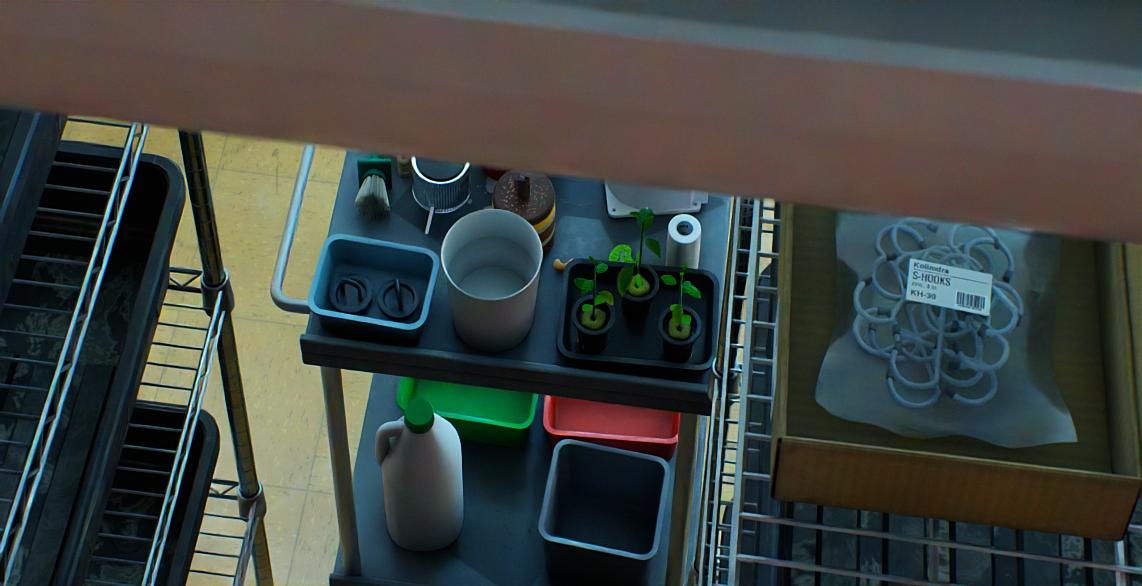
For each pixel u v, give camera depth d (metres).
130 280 2.332
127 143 1.910
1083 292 1.260
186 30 0.313
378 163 2.676
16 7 0.314
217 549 3.330
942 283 1.219
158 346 3.564
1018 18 0.352
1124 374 1.171
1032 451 1.192
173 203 2.229
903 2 0.354
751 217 2.147
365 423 3.108
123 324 2.296
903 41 0.349
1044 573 1.696
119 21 0.313
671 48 0.302
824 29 0.350
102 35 0.316
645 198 2.669
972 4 0.354
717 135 0.320
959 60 0.299
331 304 2.593
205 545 3.334
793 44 0.300
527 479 3.053
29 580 2.098
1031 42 0.349
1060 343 1.237
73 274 2.336
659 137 0.323
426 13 0.303
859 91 0.303
